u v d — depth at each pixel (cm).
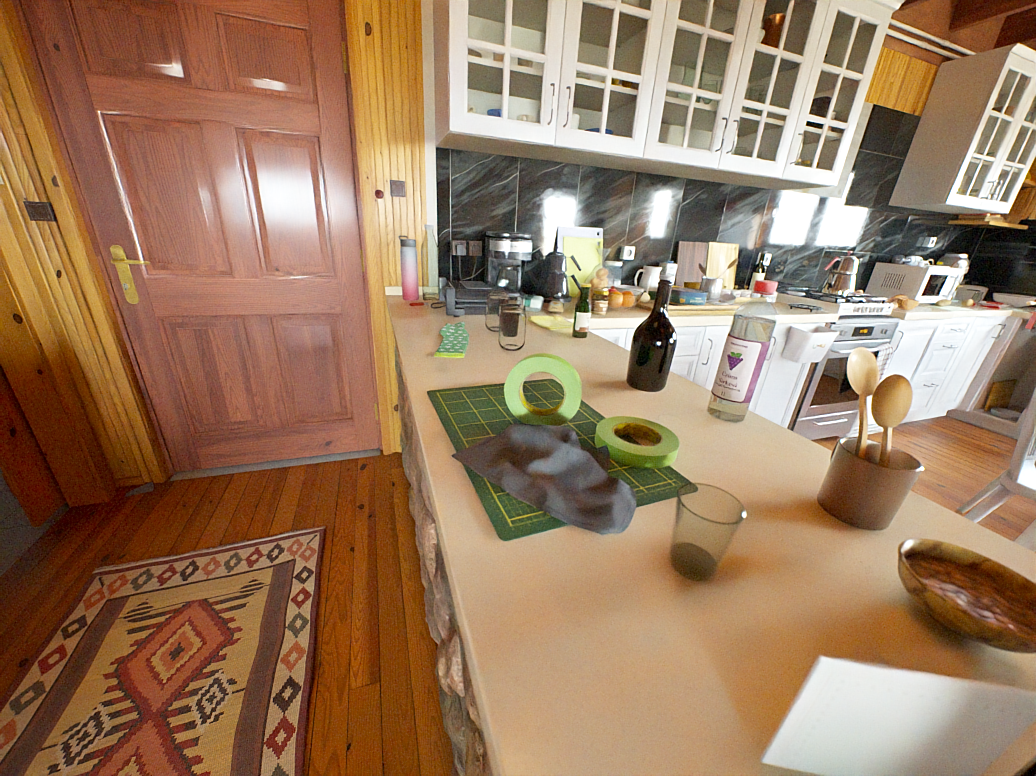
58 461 160.1
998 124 235.8
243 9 139.8
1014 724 21.0
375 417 217.0
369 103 158.7
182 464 193.2
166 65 139.1
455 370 94.1
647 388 86.9
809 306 216.0
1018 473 144.0
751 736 27.2
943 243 312.0
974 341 277.5
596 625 34.6
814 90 184.2
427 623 128.3
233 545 153.3
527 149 166.4
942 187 248.3
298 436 207.0
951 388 292.8
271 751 94.4
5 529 154.1
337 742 97.3
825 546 45.2
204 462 196.3
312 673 111.3
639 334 84.7
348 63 154.9
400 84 159.7
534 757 25.5
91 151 141.0
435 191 179.0
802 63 177.0
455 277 196.2
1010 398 308.3
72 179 141.8
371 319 191.4
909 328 242.2
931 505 53.6
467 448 60.4
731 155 183.2
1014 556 45.1
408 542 160.7
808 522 49.0
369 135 162.7
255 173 159.7
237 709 102.1
